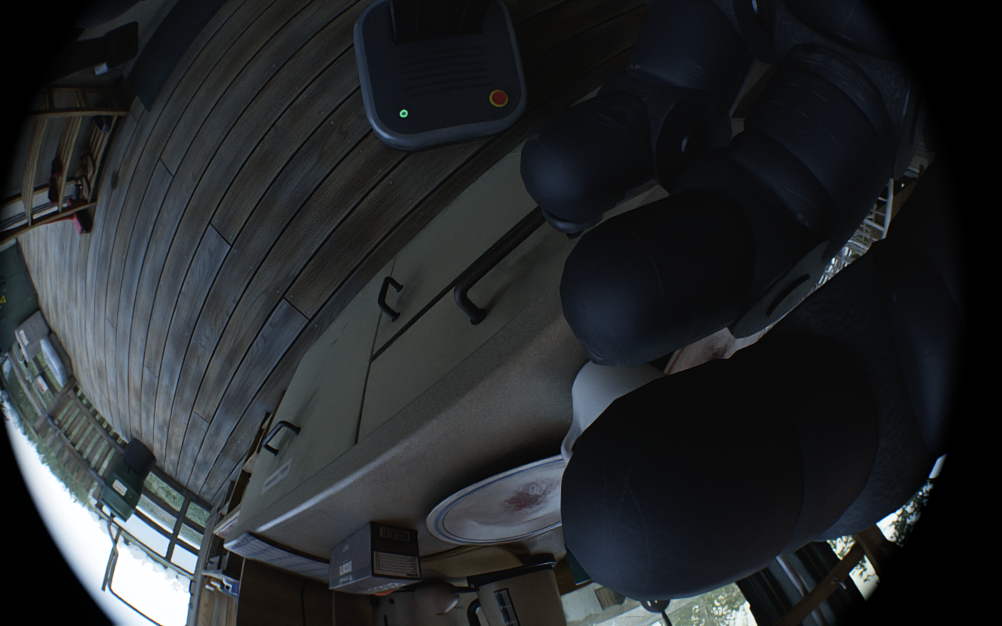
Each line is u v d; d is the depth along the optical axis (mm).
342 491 176
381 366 316
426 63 523
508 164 651
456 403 158
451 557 271
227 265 807
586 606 2571
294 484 258
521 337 160
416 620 287
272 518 200
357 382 336
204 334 875
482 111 601
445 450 171
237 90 566
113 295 622
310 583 328
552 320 152
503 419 168
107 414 787
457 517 206
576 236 221
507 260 280
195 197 667
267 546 213
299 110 676
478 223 446
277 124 673
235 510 405
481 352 176
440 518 189
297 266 886
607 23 707
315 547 230
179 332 833
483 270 219
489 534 237
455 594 322
